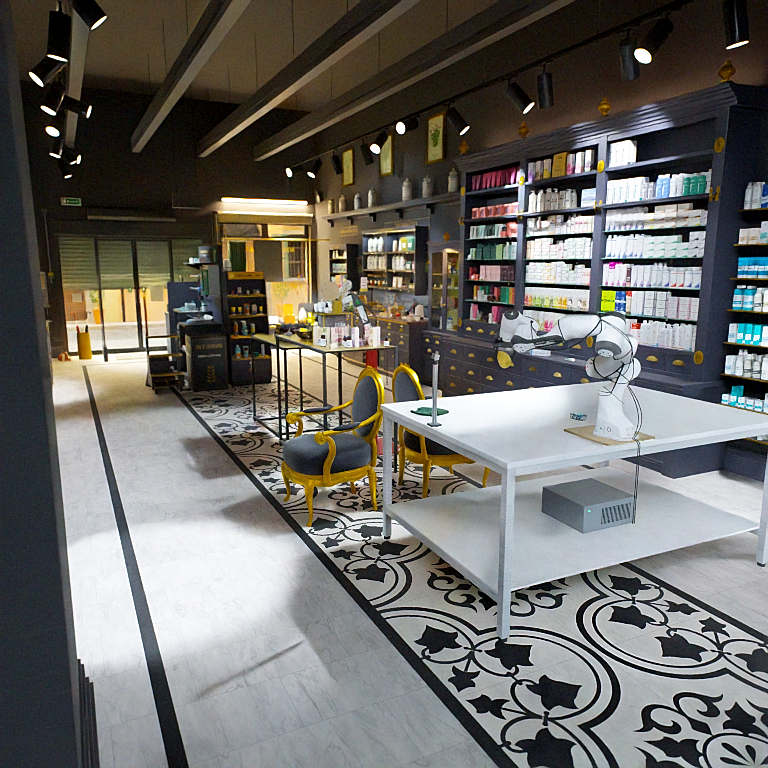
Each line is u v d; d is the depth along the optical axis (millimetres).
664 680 2730
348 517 4447
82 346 11586
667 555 3876
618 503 3695
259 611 3261
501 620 2971
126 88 11430
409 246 9670
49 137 11257
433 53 6640
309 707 2563
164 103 8225
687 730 2444
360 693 2644
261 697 2623
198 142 12178
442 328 8771
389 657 2881
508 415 3678
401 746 2358
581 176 6223
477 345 7513
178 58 7128
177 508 4622
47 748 1609
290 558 3838
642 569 3700
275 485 5087
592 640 3011
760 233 4784
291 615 3222
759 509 4594
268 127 12832
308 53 6822
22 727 1574
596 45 6344
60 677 1593
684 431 3329
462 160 7792
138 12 7967
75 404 8001
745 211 5051
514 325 3116
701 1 5323
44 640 1562
